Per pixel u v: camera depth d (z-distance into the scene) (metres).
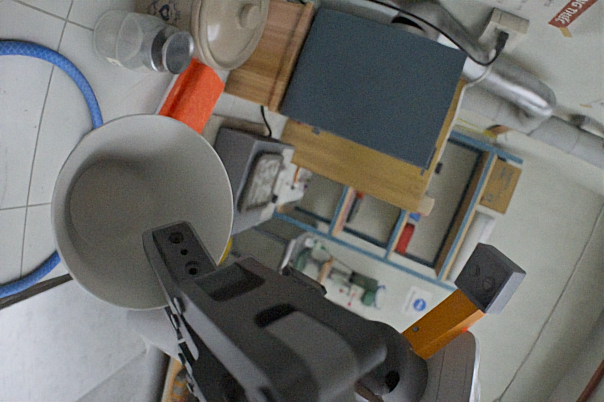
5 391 0.456
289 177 1.225
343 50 0.567
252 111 0.769
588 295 2.201
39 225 0.350
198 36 0.349
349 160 0.947
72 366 0.604
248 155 0.627
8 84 0.260
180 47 0.331
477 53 0.709
